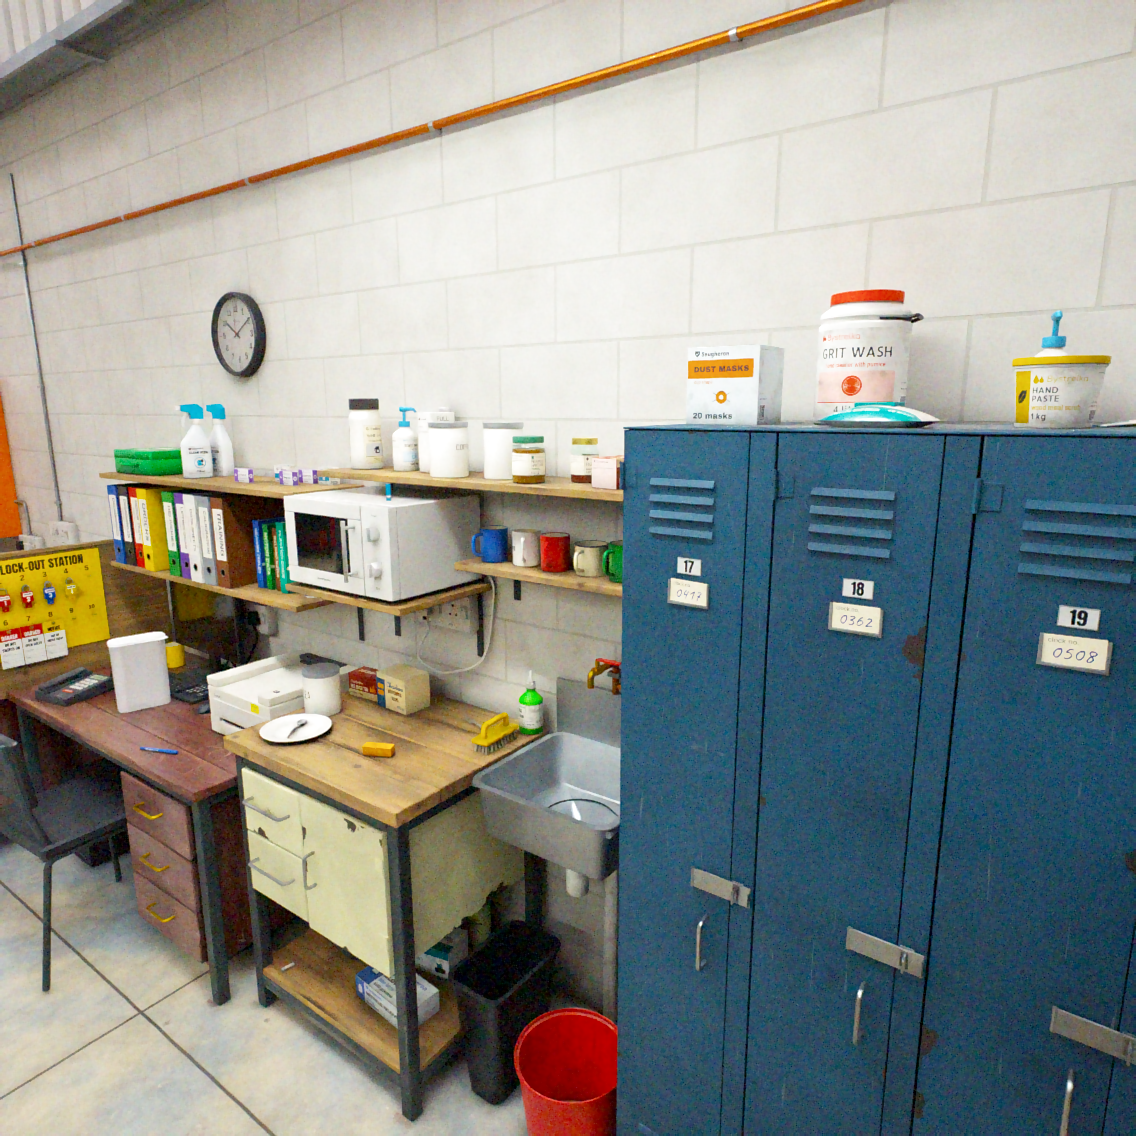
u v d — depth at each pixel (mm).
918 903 1263
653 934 1607
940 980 1264
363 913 1977
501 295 2146
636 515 1457
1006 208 1422
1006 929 1191
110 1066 2208
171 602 3302
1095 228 1351
